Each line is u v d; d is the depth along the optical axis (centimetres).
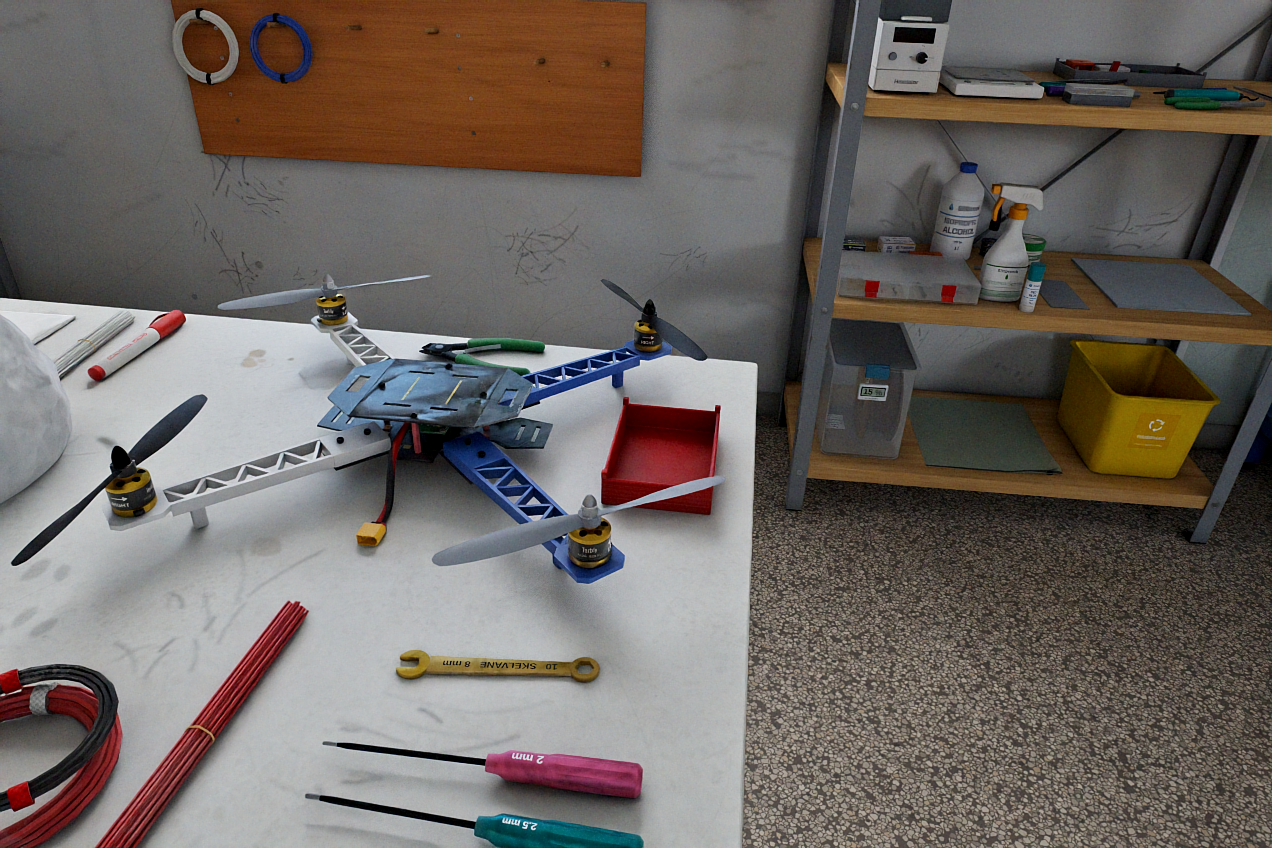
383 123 196.8
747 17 181.5
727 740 48.1
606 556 55.4
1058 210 195.0
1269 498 202.0
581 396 81.4
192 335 90.5
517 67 187.7
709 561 61.3
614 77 186.8
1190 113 144.4
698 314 216.5
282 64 192.4
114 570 58.8
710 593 58.4
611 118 191.1
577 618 56.0
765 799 129.8
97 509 64.5
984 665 154.3
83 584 57.5
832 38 179.8
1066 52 178.8
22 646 52.7
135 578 58.2
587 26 182.2
